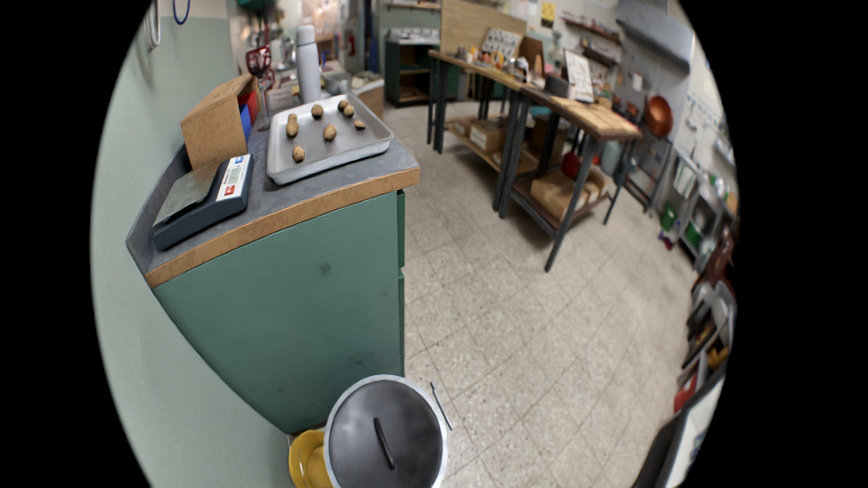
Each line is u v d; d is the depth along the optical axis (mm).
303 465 741
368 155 453
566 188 1552
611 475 668
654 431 722
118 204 172
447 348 1190
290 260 411
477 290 1427
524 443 870
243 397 536
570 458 785
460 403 1011
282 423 711
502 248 1663
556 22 3052
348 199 410
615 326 1227
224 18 722
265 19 848
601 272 1536
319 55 651
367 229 464
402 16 3187
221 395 434
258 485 417
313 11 6471
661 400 824
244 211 348
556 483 725
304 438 743
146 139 259
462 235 1730
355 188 406
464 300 1380
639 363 1028
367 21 4089
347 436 488
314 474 760
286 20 4816
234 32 907
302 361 577
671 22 1001
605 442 789
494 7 3659
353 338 627
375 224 468
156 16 170
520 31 2153
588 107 1352
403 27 3303
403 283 609
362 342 658
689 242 1620
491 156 1982
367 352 698
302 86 622
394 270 563
